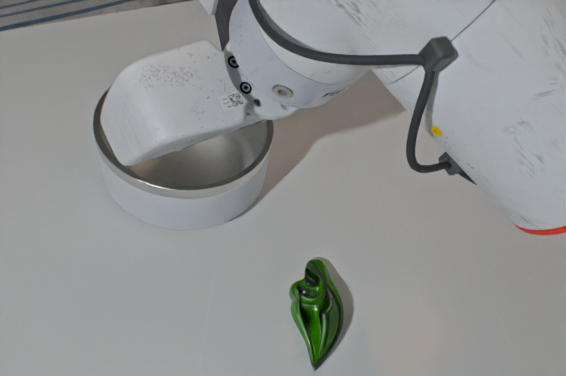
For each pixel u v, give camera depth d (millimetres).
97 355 399
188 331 424
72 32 621
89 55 602
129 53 617
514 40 188
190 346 416
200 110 287
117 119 296
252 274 466
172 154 521
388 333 455
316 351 421
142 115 279
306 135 588
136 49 624
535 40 189
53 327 406
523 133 201
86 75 581
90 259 447
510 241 547
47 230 456
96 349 402
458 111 206
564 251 552
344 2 199
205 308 438
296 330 441
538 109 196
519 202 225
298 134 587
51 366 388
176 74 285
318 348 421
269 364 419
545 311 501
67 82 569
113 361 399
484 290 502
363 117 625
